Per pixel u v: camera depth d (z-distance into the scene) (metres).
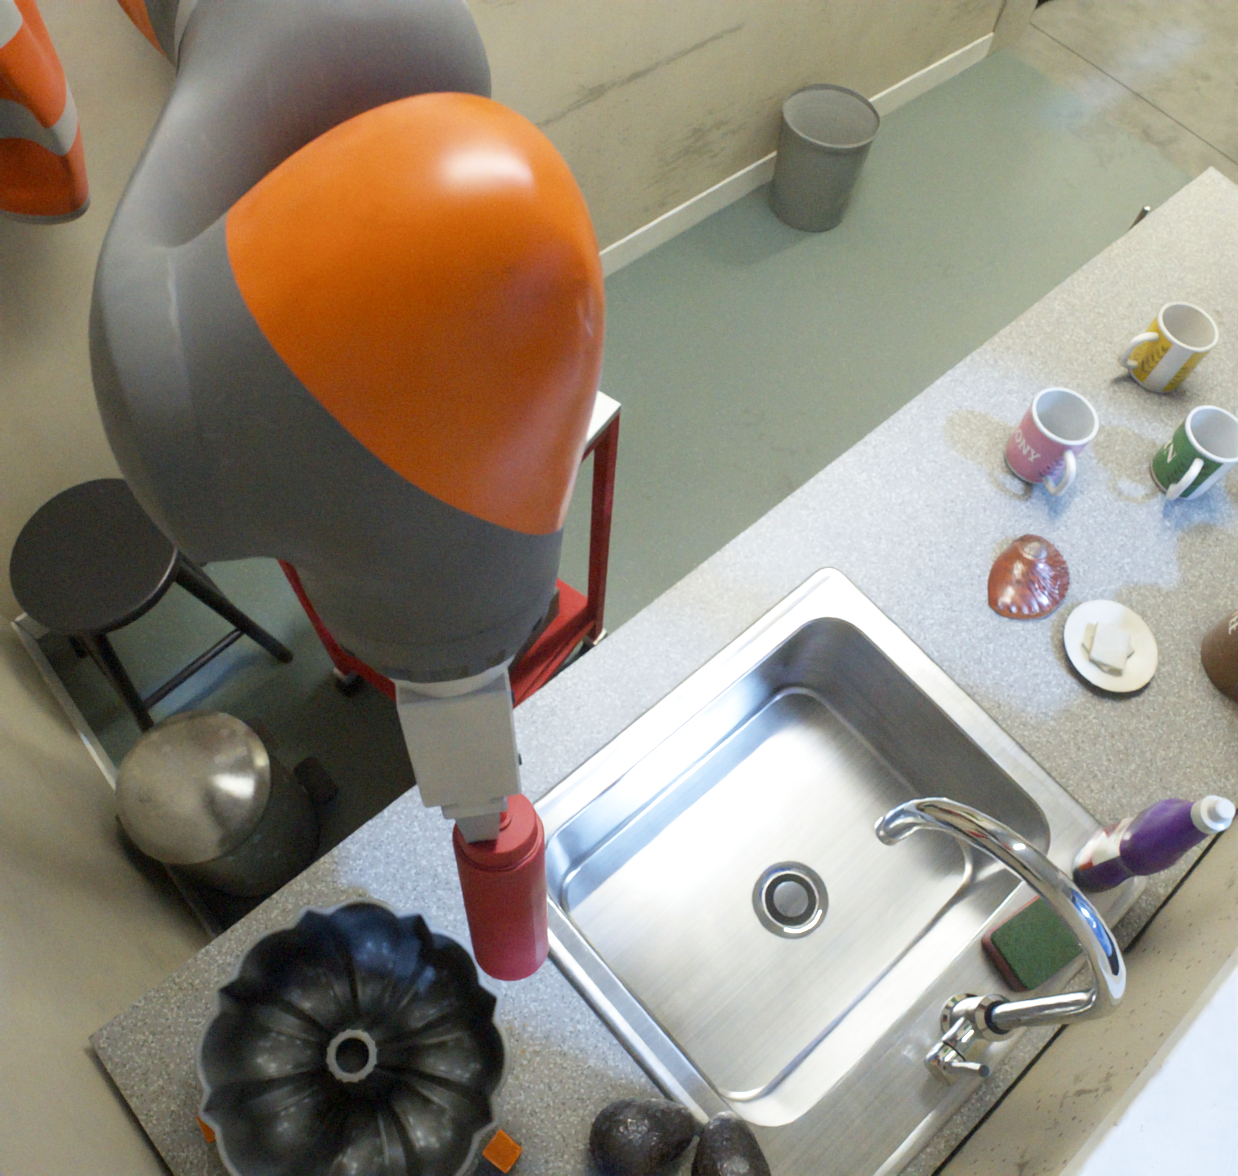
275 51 0.347
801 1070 1.010
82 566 1.575
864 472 1.191
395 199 0.255
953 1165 0.863
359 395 0.263
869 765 1.206
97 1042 0.867
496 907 0.578
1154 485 1.209
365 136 0.269
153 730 1.540
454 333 0.261
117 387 0.267
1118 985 0.632
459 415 0.274
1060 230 2.683
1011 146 2.832
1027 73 3.004
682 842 1.153
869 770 1.203
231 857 1.516
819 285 2.526
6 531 1.731
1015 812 1.053
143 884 1.498
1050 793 1.022
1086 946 0.623
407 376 0.263
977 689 1.073
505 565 0.337
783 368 2.397
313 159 0.274
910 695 1.088
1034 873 0.630
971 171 2.767
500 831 0.550
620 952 1.094
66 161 1.166
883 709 1.148
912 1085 0.889
